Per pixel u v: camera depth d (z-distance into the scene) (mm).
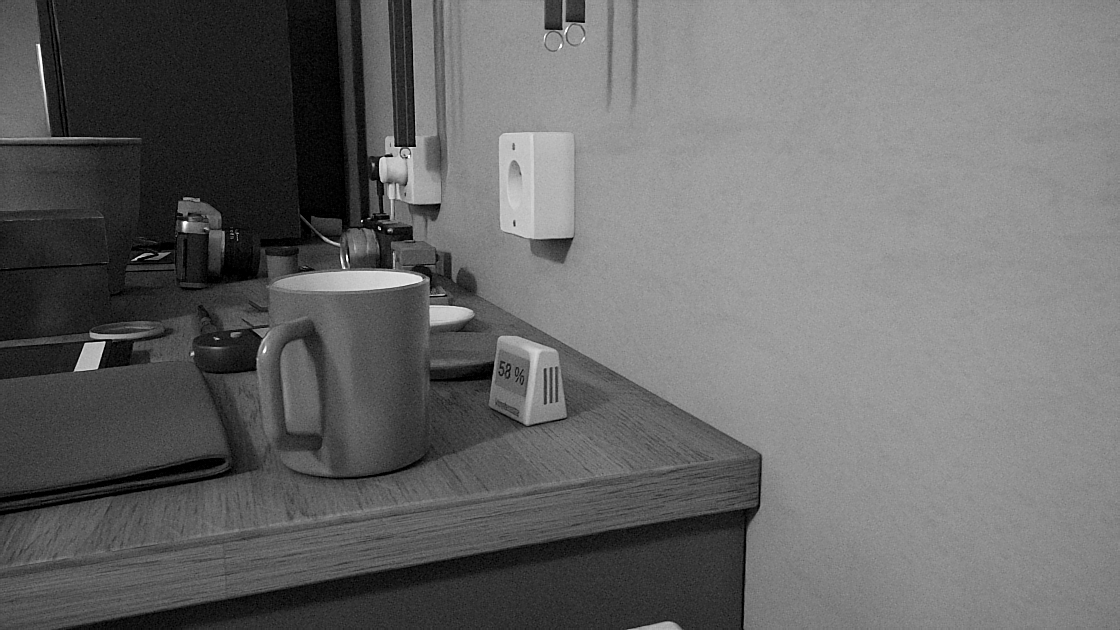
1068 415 311
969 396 350
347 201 1868
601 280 672
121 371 588
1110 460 298
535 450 487
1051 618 324
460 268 1054
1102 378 298
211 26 1336
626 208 623
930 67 357
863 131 395
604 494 453
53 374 584
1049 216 312
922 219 366
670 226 565
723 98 498
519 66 810
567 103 710
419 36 1163
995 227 333
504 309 904
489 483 440
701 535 494
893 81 376
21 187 884
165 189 1350
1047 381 317
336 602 424
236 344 650
